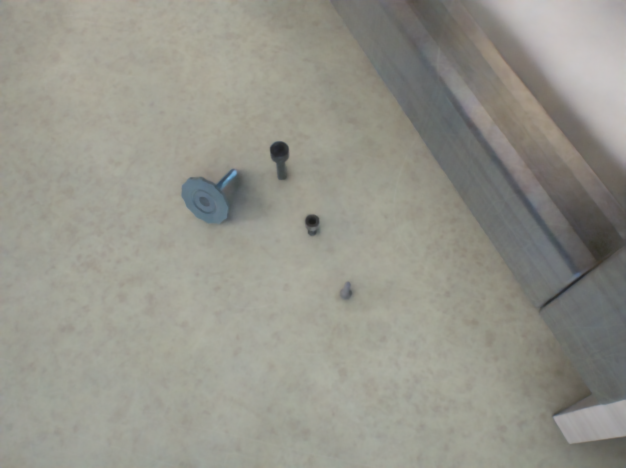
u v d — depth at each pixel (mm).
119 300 389
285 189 423
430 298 391
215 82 461
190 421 359
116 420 359
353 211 417
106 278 395
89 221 412
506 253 283
